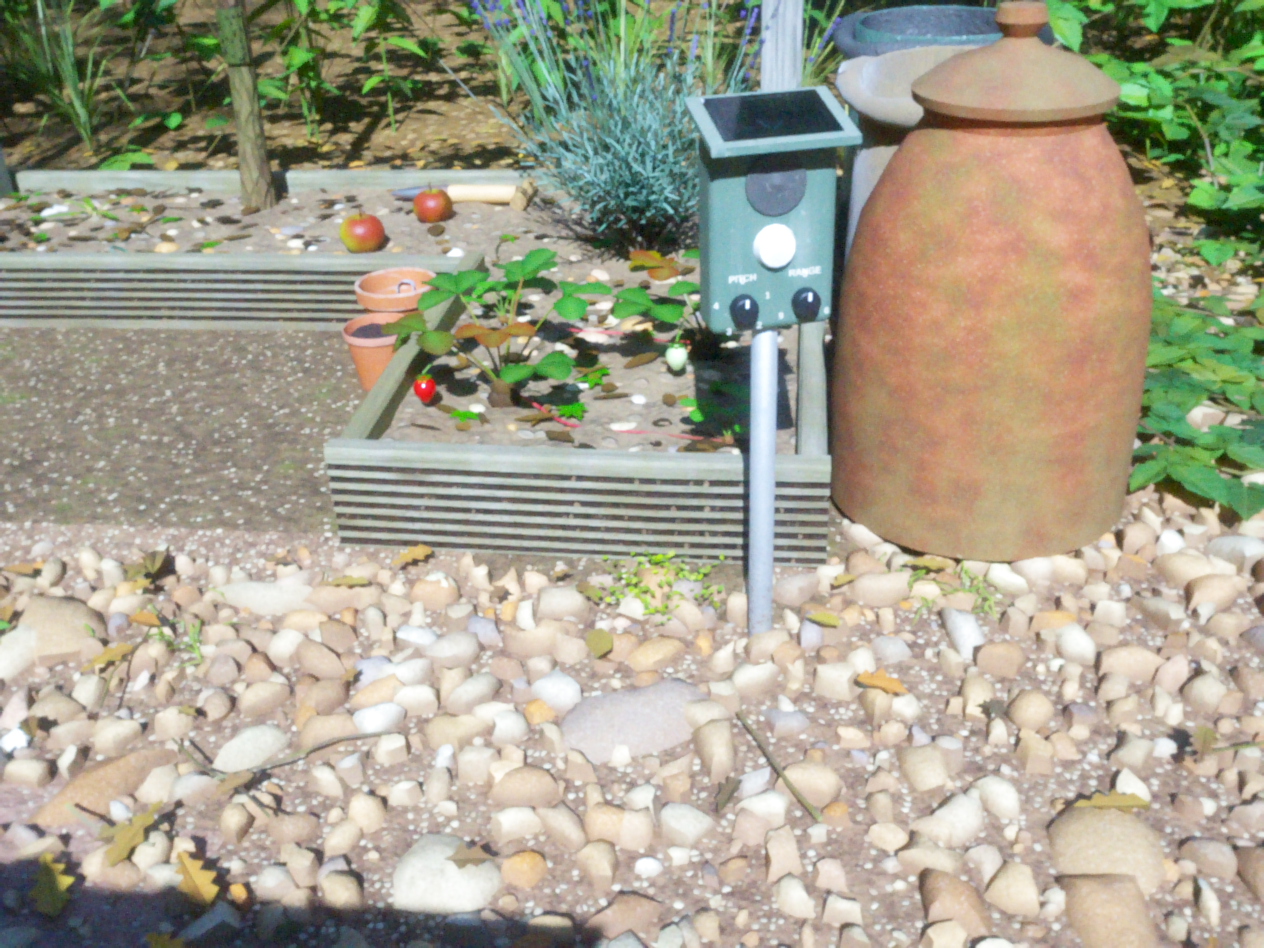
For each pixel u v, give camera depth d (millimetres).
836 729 1034
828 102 938
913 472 1196
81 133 2696
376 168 2532
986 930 842
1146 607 1154
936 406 1155
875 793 950
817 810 956
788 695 1075
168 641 1162
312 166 2572
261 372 1672
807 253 963
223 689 1110
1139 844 892
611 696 1047
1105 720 1035
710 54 2888
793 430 1304
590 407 1371
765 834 930
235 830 936
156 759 1016
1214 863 883
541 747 1029
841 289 1246
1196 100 2283
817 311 975
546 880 904
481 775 994
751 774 973
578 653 1129
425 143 2685
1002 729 1011
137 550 1296
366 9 2657
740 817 928
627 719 1028
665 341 1504
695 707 1038
